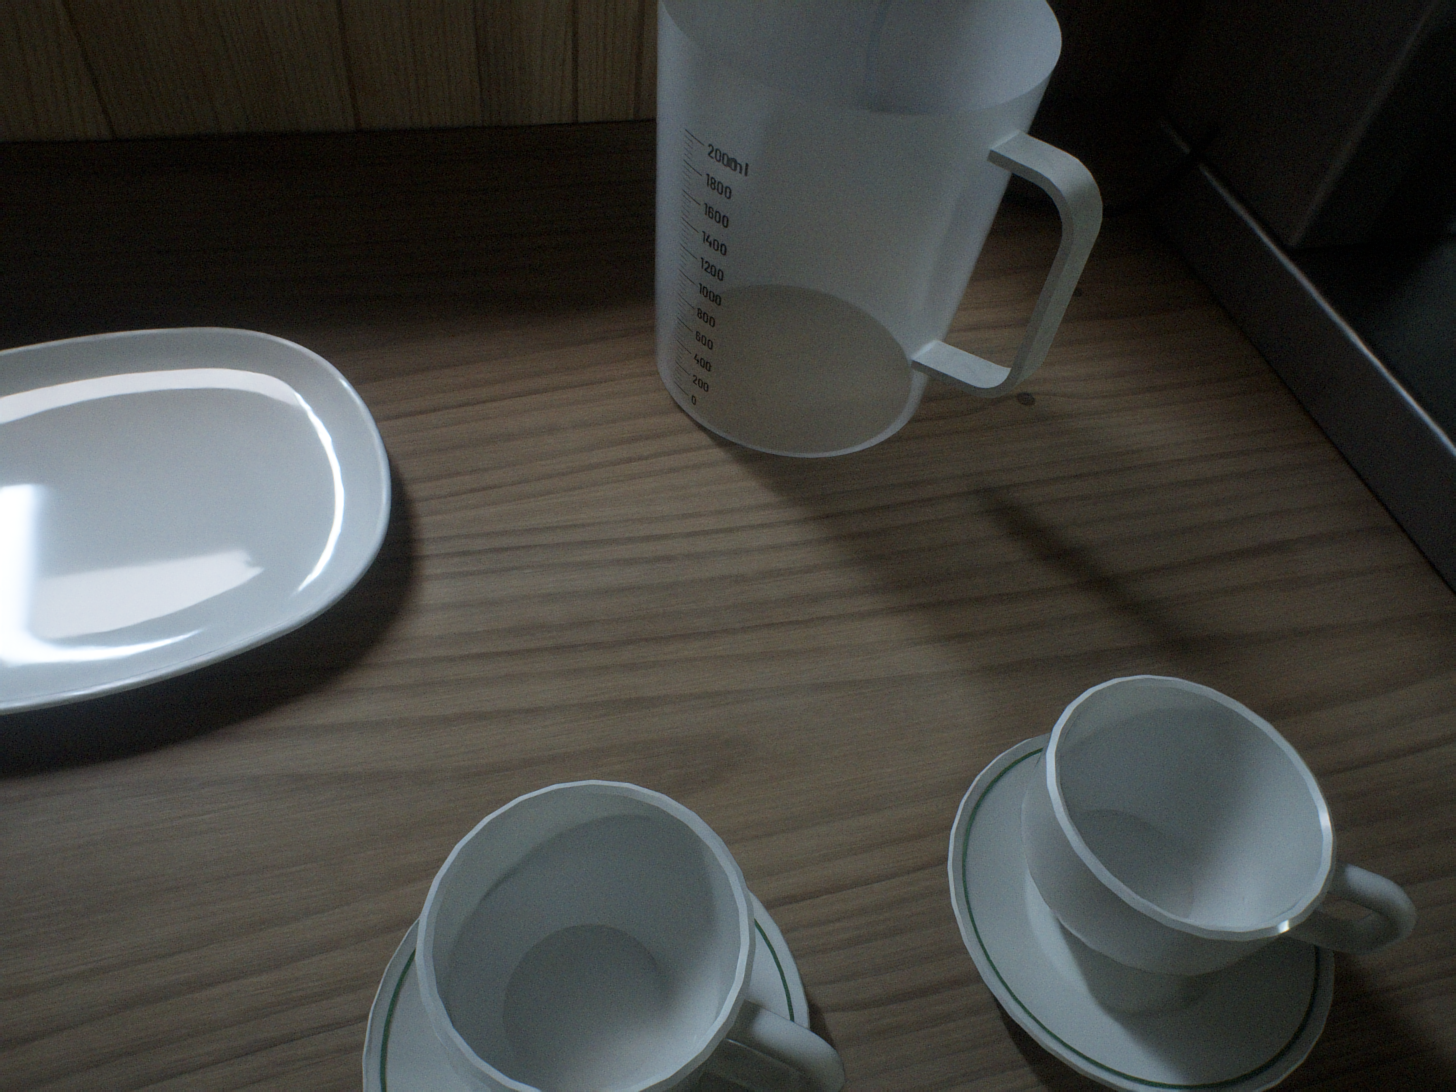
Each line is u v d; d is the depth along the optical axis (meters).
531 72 0.634
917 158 0.393
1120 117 0.731
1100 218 0.410
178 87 0.589
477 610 0.444
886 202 0.405
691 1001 0.342
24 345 0.500
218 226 0.563
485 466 0.489
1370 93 0.509
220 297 0.533
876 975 0.375
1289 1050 0.361
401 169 0.609
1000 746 0.434
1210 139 0.603
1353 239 0.571
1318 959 0.380
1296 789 0.365
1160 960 0.344
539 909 0.355
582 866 0.356
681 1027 0.339
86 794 0.382
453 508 0.473
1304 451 0.557
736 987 0.300
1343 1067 0.376
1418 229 0.580
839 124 0.381
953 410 0.546
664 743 0.418
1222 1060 0.358
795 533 0.487
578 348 0.542
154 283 0.533
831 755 0.423
